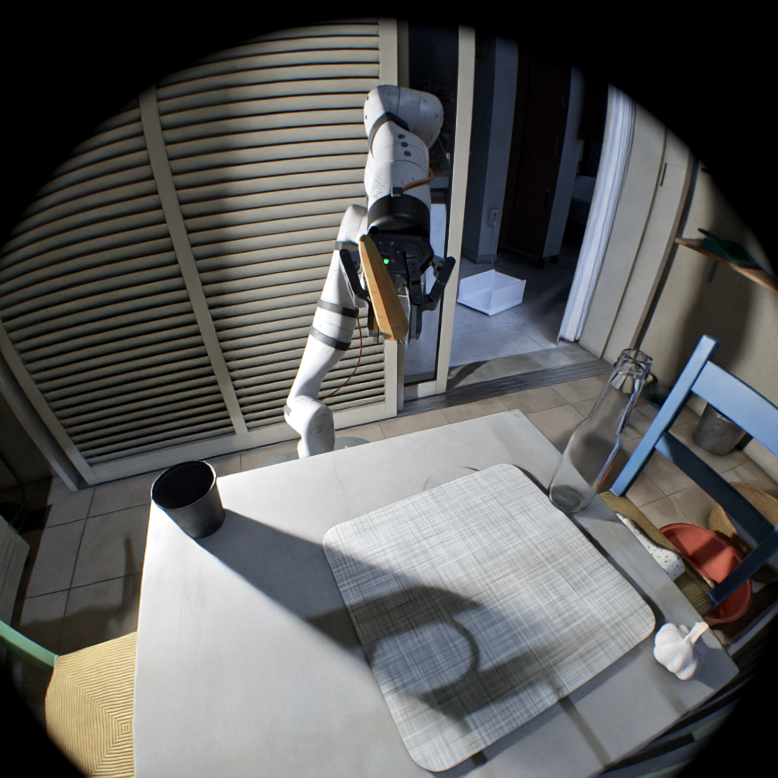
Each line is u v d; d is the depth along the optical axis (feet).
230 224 3.695
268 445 5.654
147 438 4.950
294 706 1.190
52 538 4.461
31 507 4.837
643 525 2.730
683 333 5.942
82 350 3.929
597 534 1.646
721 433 5.039
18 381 3.846
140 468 5.197
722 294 5.077
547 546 1.604
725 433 4.996
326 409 2.875
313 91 3.109
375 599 1.454
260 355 4.850
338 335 2.634
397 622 1.387
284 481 1.924
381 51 2.963
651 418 5.964
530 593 1.453
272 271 4.146
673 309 6.004
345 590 1.484
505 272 11.110
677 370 6.234
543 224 10.658
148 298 3.845
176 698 1.196
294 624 1.396
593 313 7.198
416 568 1.546
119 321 3.909
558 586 1.468
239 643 1.343
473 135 9.942
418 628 1.369
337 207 3.893
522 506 1.764
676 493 4.797
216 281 4.025
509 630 1.351
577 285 7.076
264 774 1.043
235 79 2.826
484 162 9.874
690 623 1.322
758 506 4.267
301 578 1.533
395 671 1.262
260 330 4.537
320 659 1.303
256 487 1.898
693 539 3.958
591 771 1.010
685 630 1.180
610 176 5.669
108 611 3.784
